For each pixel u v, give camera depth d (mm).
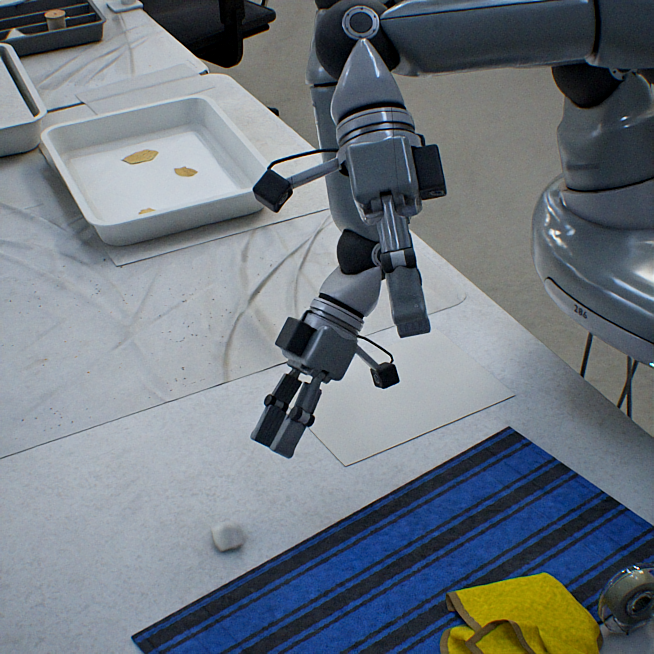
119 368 1719
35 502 1508
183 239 1986
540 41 1054
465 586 1360
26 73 2386
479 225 3464
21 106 2274
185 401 1654
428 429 1581
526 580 1341
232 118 2333
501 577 1368
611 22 1051
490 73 4279
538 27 1048
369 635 1310
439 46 1045
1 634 1340
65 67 2574
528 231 3426
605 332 1490
